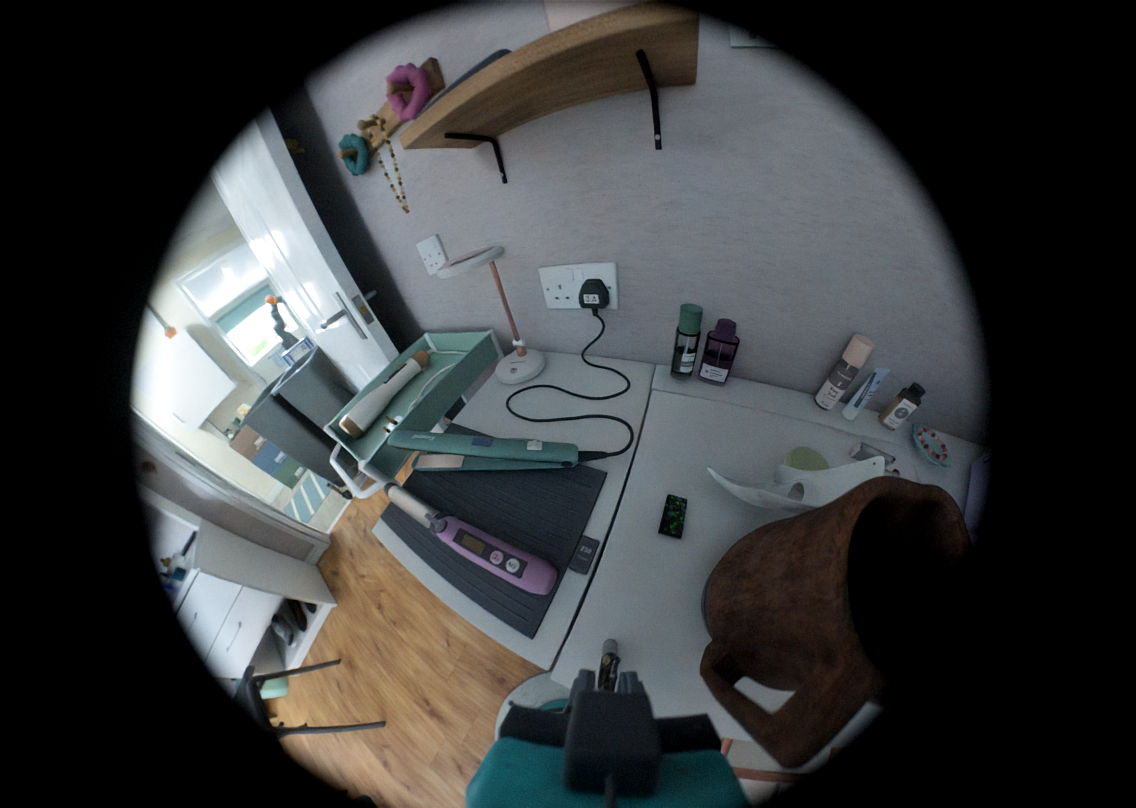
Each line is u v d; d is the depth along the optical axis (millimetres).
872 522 72
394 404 488
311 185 317
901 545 55
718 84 91
